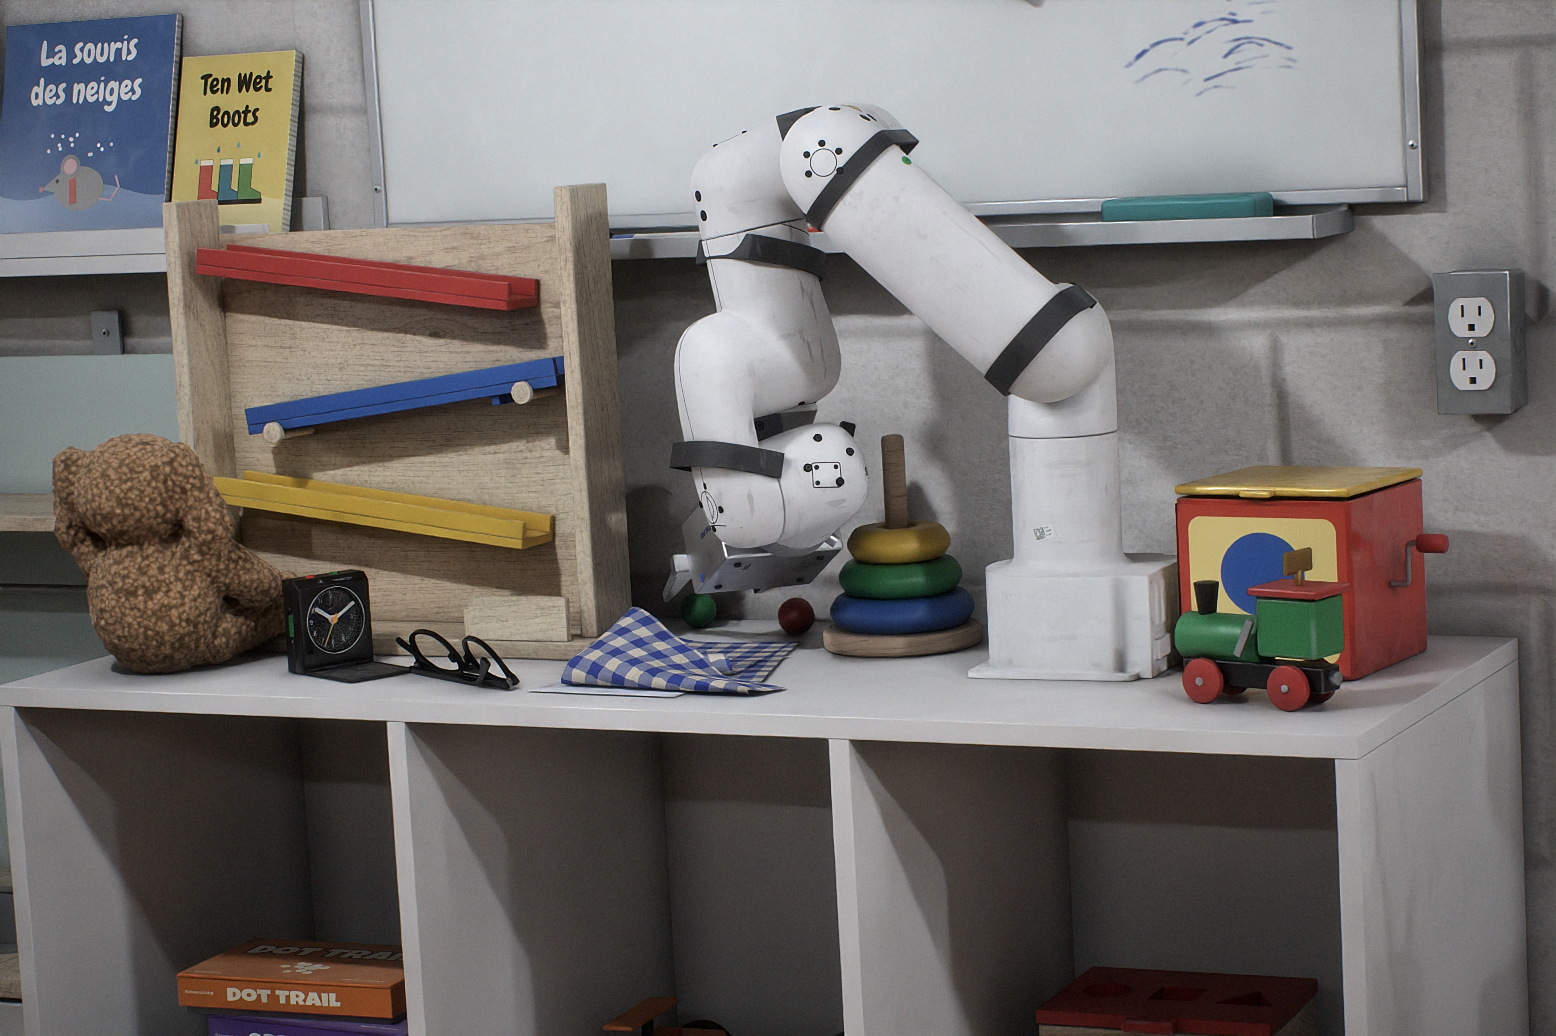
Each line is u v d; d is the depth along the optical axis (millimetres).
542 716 2559
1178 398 2724
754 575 2728
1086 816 2798
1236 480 2540
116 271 3044
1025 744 2387
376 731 3097
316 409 2861
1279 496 2528
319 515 2875
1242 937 2751
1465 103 2591
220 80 3068
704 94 2858
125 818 2912
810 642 2780
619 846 2905
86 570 2811
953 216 2453
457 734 2681
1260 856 2735
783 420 2722
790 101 2824
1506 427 2610
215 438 2942
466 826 2694
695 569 2738
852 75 2796
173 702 2710
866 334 2838
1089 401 2557
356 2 3015
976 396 2801
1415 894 2395
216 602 2795
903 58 2774
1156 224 2618
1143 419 2739
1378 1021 2323
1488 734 2553
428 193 2990
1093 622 2532
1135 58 2686
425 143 2985
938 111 2766
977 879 2648
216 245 2941
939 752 2584
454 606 2886
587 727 2543
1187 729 2332
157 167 3084
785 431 2613
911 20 2766
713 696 2558
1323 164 2630
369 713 2628
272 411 2881
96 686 2759
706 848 2961
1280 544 2488
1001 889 2688
